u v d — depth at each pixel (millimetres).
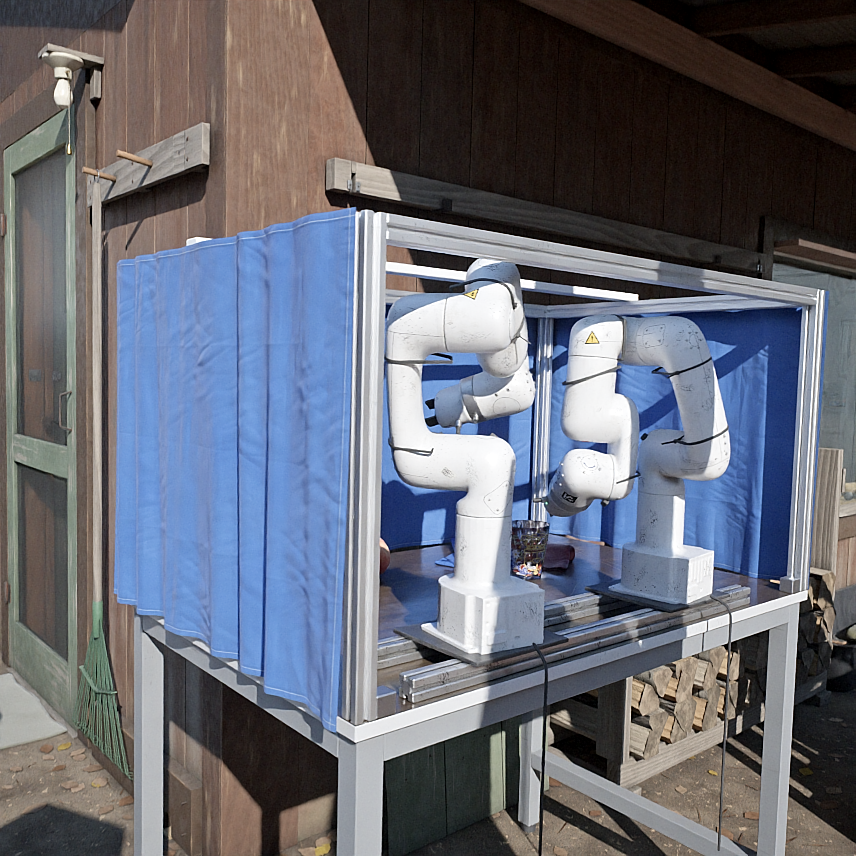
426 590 1576
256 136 1903
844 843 2186
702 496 1847
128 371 1417
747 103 3263
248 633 1118
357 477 948
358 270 944
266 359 1075
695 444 1325
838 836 2219
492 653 1118
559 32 2544
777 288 1500
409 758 2091
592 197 2701
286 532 1036
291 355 1021
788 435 1697
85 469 2552
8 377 3171
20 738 2666
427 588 1591
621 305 1944
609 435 1351
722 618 1458
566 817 2279
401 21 2159
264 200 1928
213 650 1189
